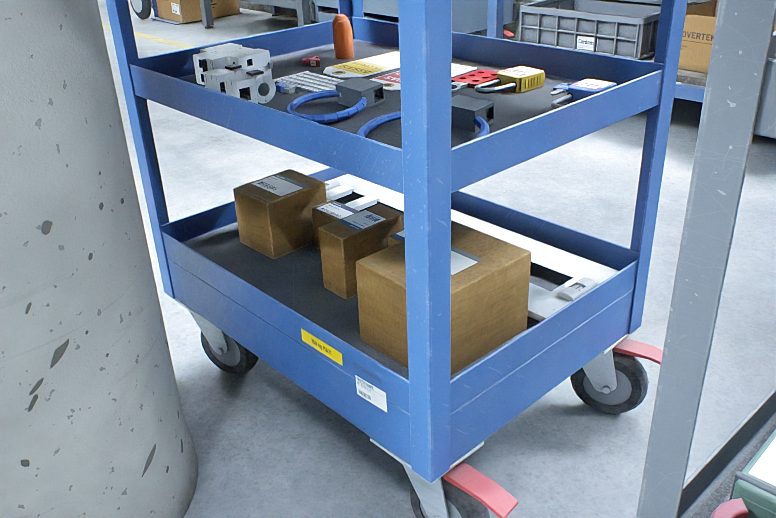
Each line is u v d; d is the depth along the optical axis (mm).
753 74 368
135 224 749
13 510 703
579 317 836
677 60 796
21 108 586
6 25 562
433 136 568
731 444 623
